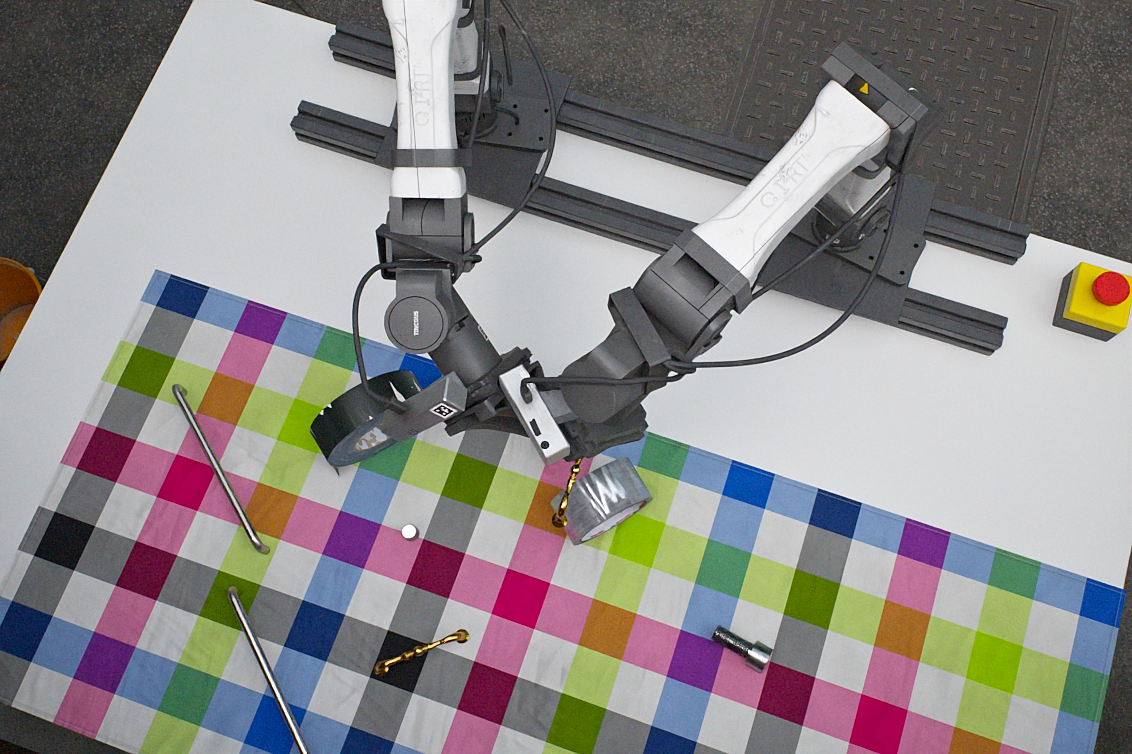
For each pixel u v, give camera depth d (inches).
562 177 56.71
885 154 38.89
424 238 40.54
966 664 49.39
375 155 55.78
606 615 50.11
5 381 53.67
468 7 42.00
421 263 41.46
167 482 52.10
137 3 97.43
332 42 57.32
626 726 48.71
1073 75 94.52
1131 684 79.82
